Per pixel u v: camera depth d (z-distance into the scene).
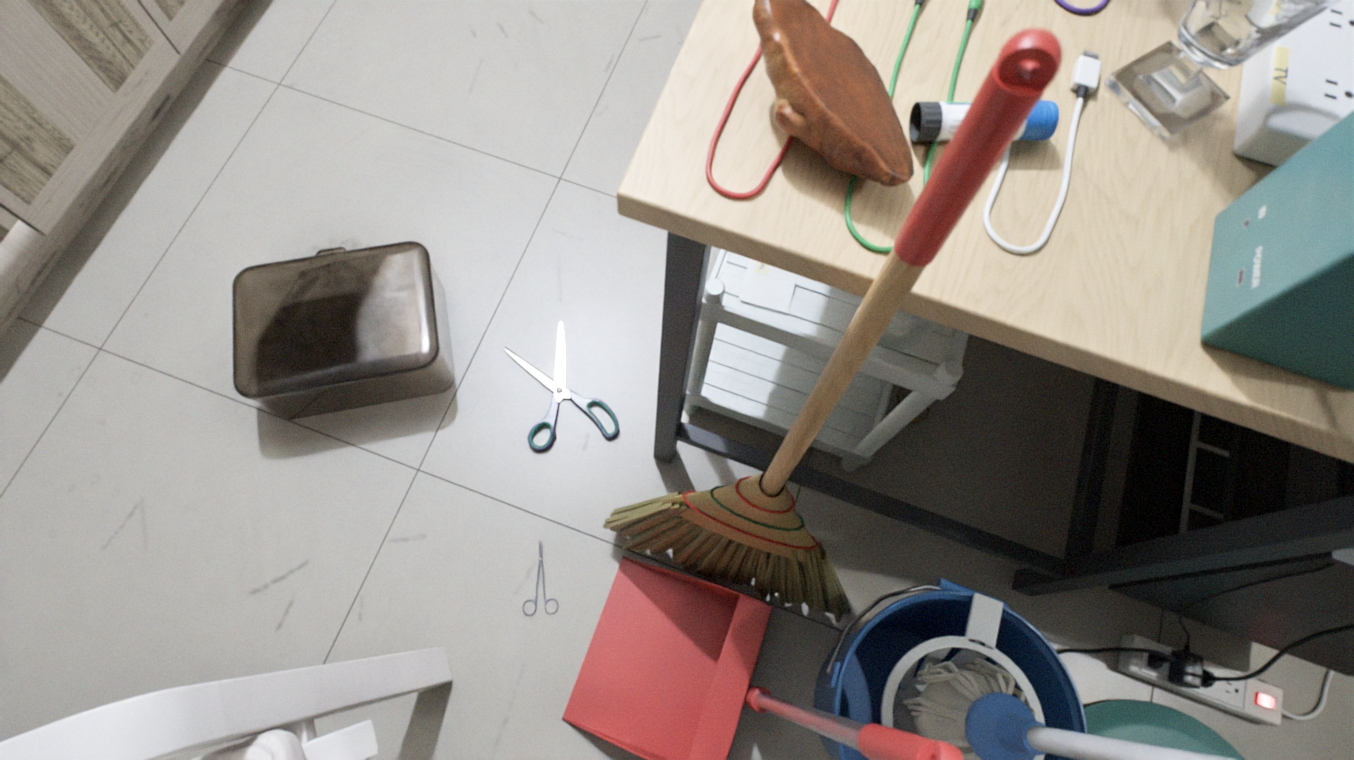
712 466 1.267
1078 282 0.499
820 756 1.123
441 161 1.454
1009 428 1.306
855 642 0.922
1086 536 1.075
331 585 1.184
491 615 1.176
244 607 1.169
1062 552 1.236
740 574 1.127
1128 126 0.543
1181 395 0.489
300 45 1.538
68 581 1.174
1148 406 1.182
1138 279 0.501
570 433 1.279
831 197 0.515
